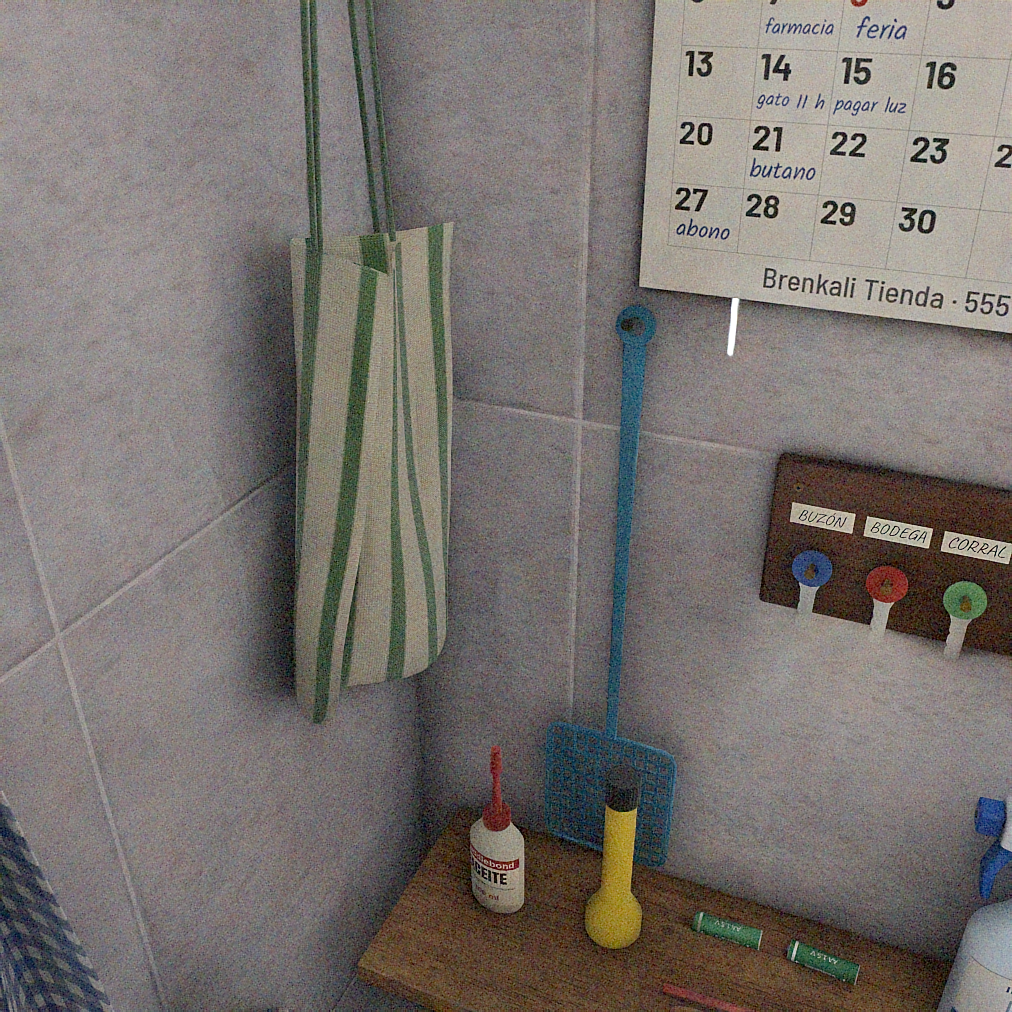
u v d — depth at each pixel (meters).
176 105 0.443
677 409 0.607
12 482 0.401
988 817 0.561
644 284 0.567
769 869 0.747
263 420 0.550
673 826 0.766
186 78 0.445
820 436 0.578
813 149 0.500
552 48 0.540
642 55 0.523
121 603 0.473
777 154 0.507
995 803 0.569
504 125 0.570
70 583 0.441
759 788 0.715
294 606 0.578
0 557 0.402
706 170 0.525
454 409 0.673
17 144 0.372
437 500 0.611
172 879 0.552
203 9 0.446
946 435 0.549
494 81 0.561
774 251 0.530
